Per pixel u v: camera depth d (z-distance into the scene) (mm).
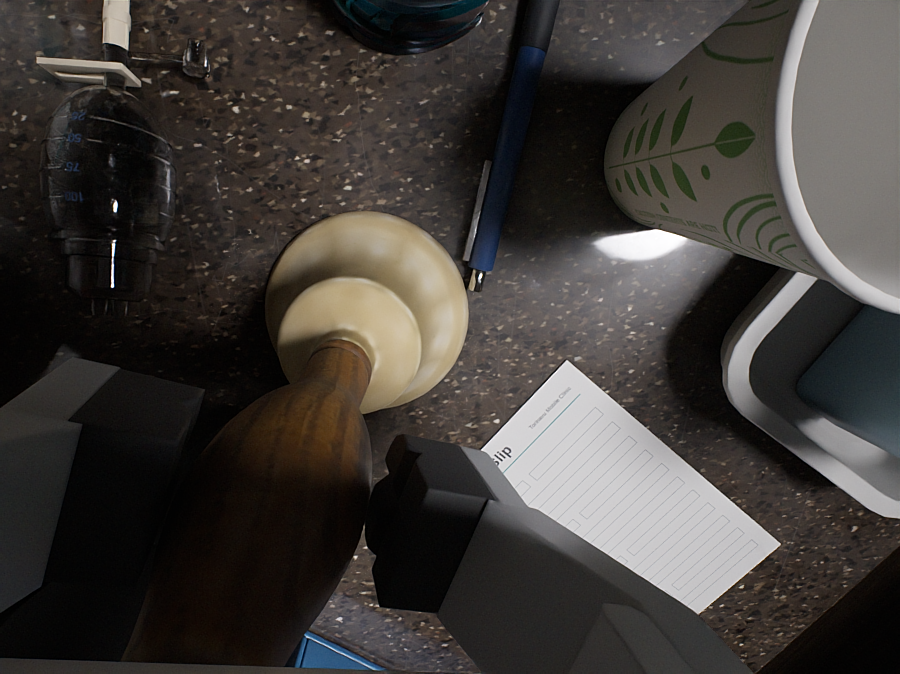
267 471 55
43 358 195
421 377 184
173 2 163
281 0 164
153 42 166
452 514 58
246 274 188
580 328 198
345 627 236
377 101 173
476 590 58
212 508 51
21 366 195
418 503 57
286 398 72
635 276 193
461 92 173
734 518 223
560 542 53
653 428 211
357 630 236
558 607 51
